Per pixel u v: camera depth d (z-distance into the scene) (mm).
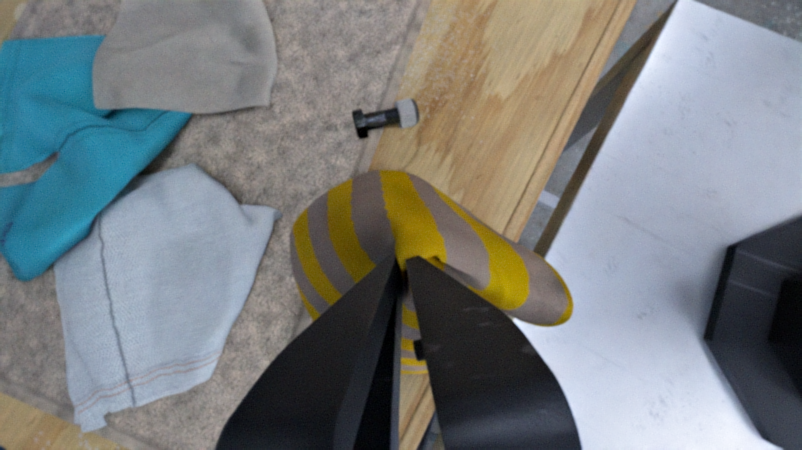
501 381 50
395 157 278
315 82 288
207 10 297
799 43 310
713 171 298
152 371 251
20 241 241
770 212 290
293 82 289
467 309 72
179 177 249
